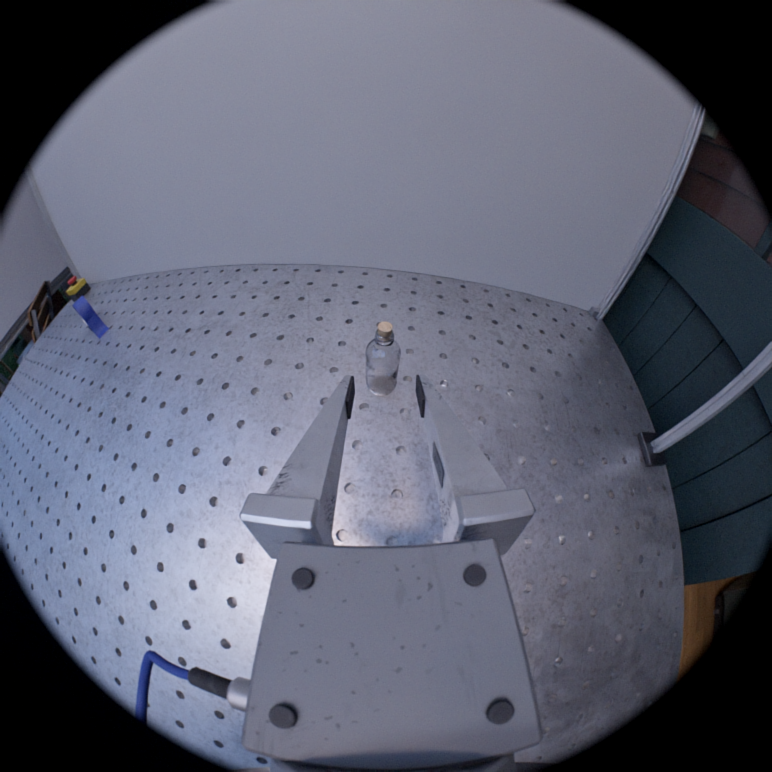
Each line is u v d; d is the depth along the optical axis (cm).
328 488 9.7
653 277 35.8
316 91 23.1
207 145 28.4
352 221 42.8
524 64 15.6
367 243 46.4
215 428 28.2
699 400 25.5
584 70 12.7
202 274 49.7
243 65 17.2
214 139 27.7
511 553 21.8
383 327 25.5
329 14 11.7
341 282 47.2
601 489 25.5
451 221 40.7
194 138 26.6
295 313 41.3
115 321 40.0
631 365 44.7
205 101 21.1
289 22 12.1
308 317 40.8
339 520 23.6
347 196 38.8
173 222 40.9
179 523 20.8
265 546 7.9
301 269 50.0
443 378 34.9
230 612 16.3
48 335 37.3
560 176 29.1
